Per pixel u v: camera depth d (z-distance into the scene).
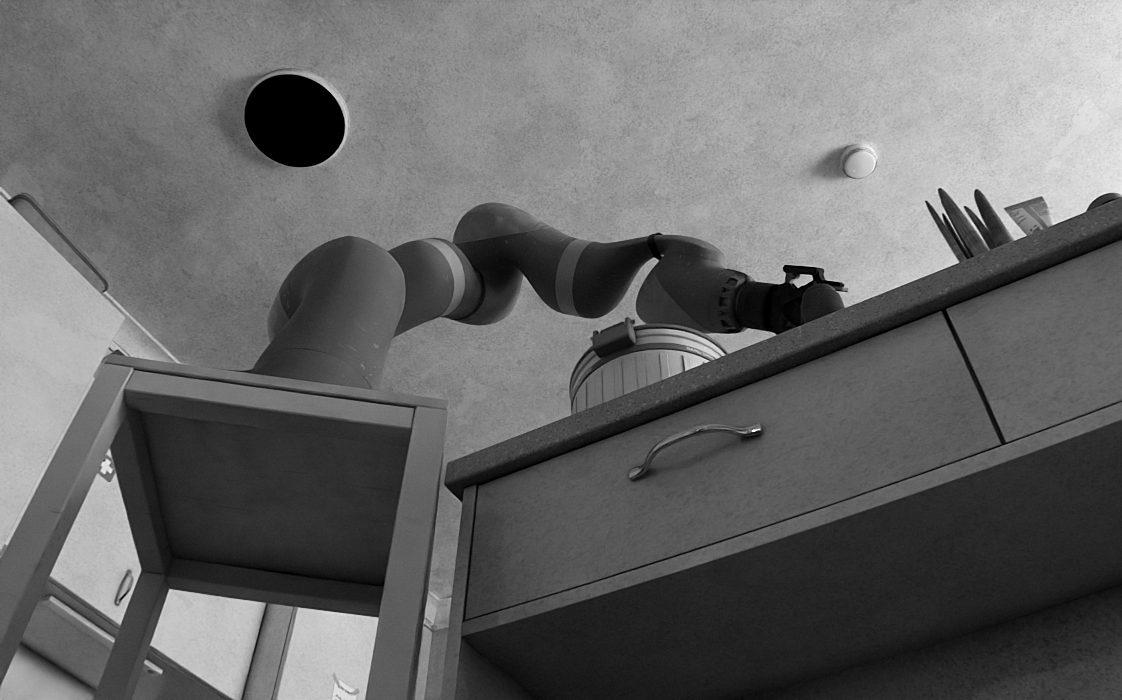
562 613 0.924
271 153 2.669
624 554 0.923
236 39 2.496
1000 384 0.826
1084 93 2.552
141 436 1.000
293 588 1.167
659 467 0.982
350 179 2.801
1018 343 0.846
